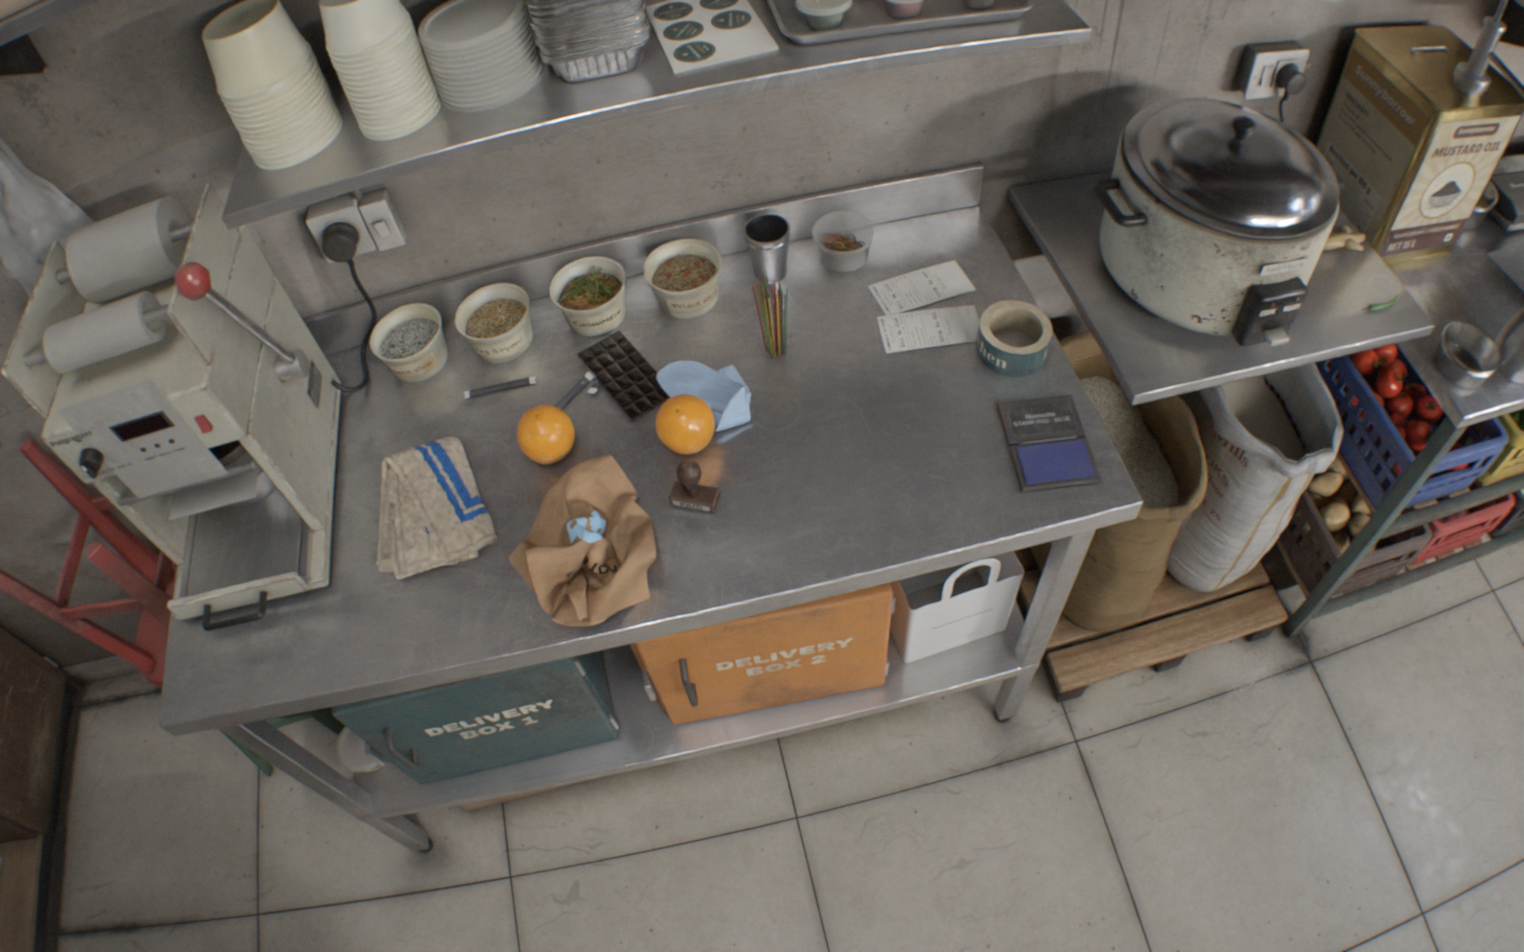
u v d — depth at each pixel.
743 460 1.253
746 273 1.454
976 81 1.311
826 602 1.350
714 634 1.362
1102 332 1.292
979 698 1.913
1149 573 1.633
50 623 1.894
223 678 1.140
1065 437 1.210
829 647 1.460
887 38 0.976
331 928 1.751
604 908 1.744
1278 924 1.563
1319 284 1.310
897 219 1.490
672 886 1.759
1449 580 1.909
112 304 0.924
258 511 1.236
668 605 1.142
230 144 1.128
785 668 1.500
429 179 1.260
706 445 1.273
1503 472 1.530
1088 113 1.392
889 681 1.644
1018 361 1.258
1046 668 1.911
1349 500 1.894
